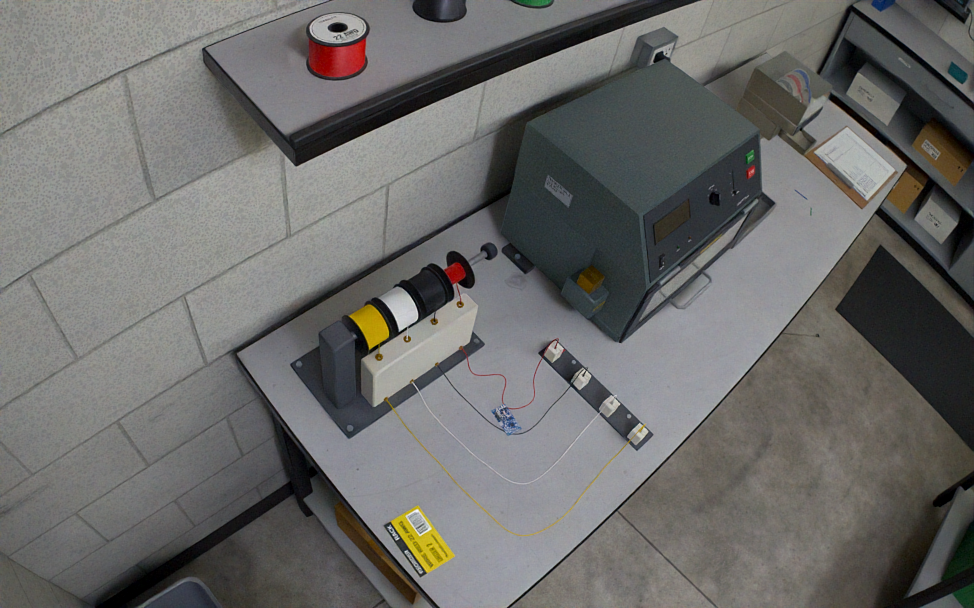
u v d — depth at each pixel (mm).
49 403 866
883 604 1795
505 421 1131
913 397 2357
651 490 1991
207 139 804
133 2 590
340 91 678
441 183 1288
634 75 1293
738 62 2016
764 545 1911
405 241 1340
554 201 1192
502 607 936
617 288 1174
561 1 864
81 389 907
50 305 762
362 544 1508
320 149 642
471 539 998
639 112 1218
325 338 953
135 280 864
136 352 960
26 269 695
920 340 2551
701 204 1169
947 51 2546
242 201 930
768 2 1853
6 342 730
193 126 772
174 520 1410
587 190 1114
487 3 830
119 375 960
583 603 1744
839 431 2213
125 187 749
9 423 815
